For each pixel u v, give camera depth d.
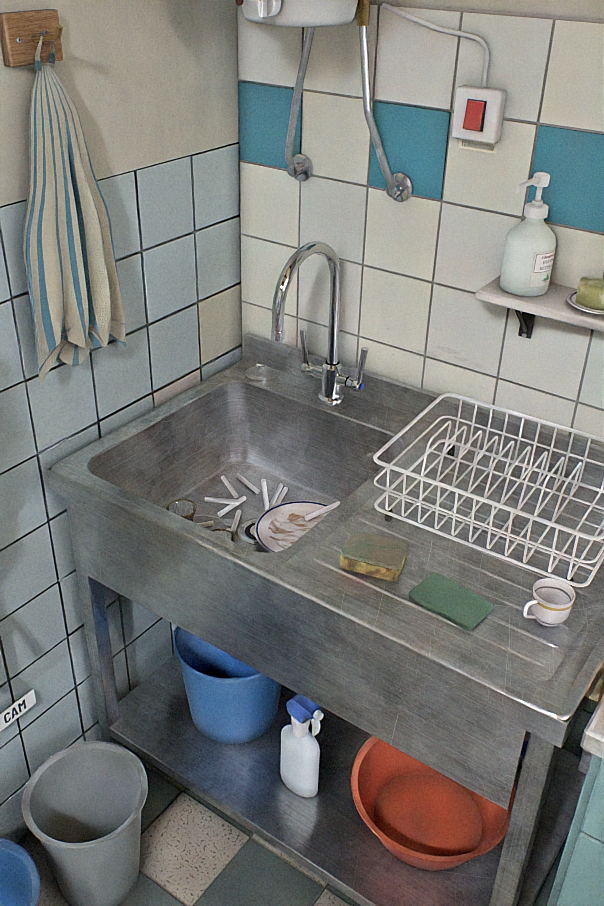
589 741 1.083
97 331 1.514
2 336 1.413
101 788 1.823
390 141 1.541
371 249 1.660
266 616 1.373
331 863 1.649
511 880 1.321
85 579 1.693
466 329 1.613
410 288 1.646
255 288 1.874
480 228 1.511
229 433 1.922
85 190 1.381
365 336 1.756
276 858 1.870
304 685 1.392
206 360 1.887
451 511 1.442
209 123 1.653
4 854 1.587
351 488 1.808
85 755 1.777
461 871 1.640
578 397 1.544
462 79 1.419
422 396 1.719
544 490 1.542
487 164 1.454
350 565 1.335
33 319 1.396
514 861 1.298
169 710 1.956
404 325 1.689
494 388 1.632
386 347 1.738
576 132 1.350
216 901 1.786
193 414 1.806
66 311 1.450
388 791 1.782
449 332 1.637
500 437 1.653
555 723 1.101
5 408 1.467
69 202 1.363
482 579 1.334
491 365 1.614
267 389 1.843
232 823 1.941
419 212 1.567
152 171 1.571
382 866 1.646
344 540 1.410
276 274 1.823
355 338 1.773
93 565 1.621
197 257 1.752
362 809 1.630
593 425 1.545
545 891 1.820
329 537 1.416
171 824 1.935
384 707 1.297
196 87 1.594
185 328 1.792
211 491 1.865
